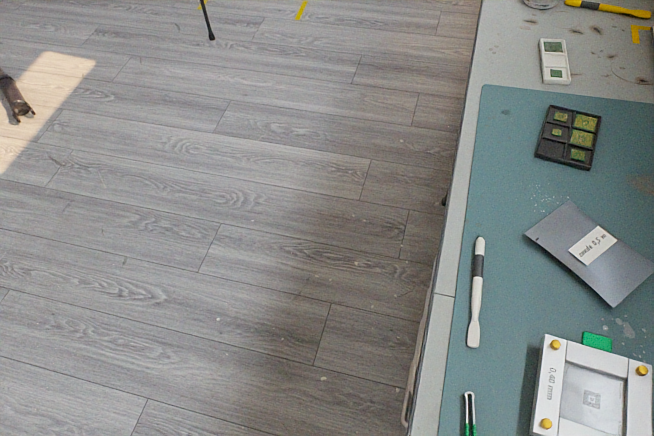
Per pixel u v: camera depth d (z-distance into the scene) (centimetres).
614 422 44.3
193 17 232.7
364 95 193.7
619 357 47.0
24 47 226.4
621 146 65.4
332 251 152.6
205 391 129.7
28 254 158.6
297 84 199.9
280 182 170.1
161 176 174.9
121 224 163.5
